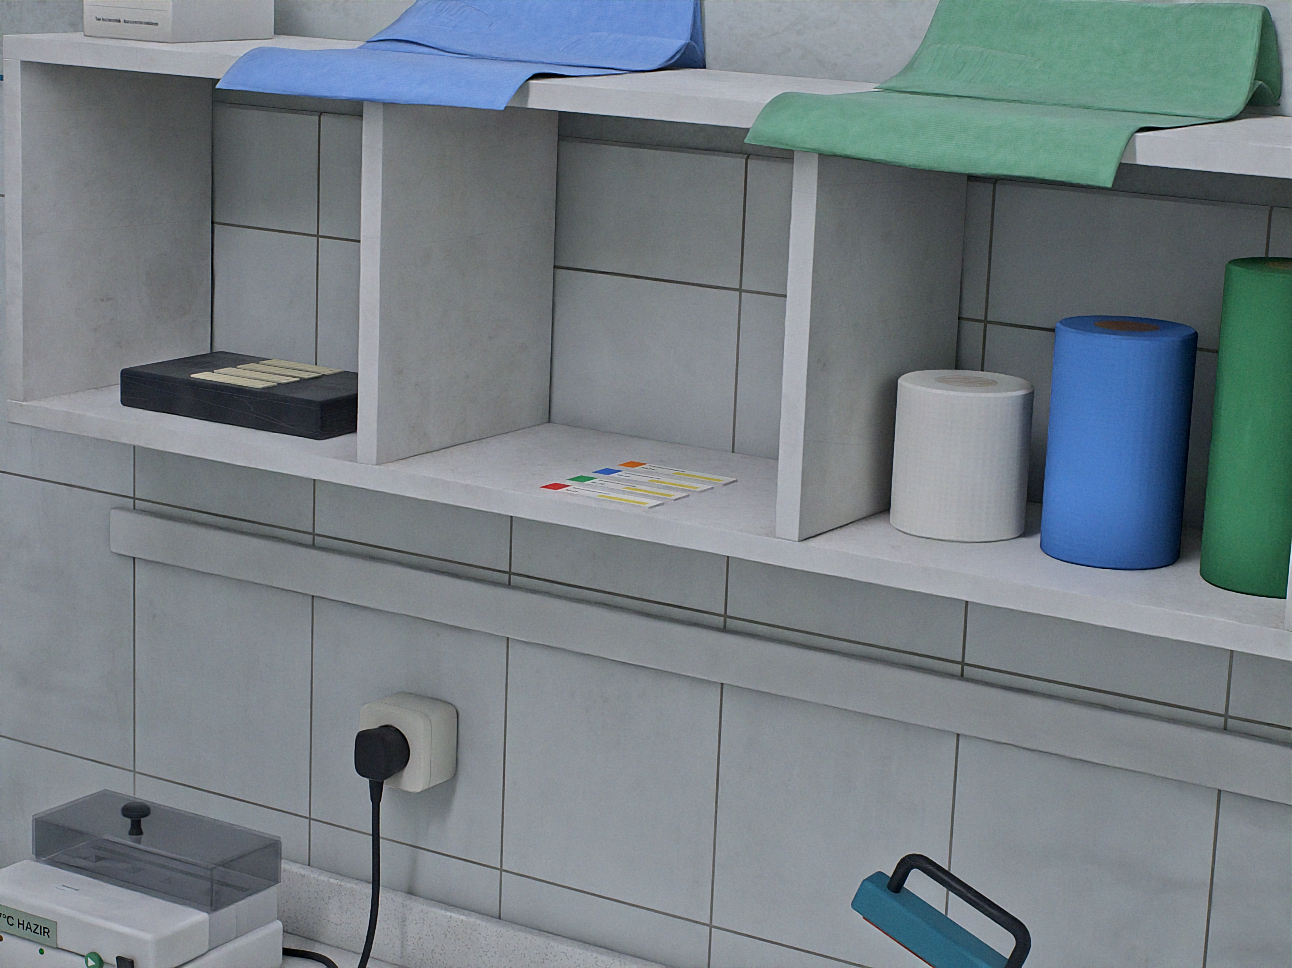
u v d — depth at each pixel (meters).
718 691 2.124
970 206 1.945
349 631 2.313
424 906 2.293
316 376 2.149
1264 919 1.912
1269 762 1.880
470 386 2.067
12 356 2.159
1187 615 1.665
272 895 2.265
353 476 1.994
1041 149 1.646
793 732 2.094
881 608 2.036
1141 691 1.934
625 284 2.110
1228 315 1.702
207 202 2.308
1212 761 1.902
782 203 2.025
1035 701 1.968
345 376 2.158
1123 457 1.747
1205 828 1.925
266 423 2.083
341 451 2.027
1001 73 1.857
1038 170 1.640
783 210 2.026
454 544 2.239
